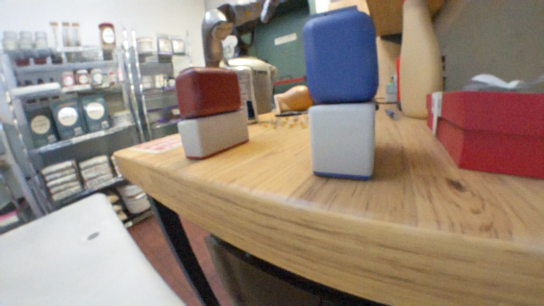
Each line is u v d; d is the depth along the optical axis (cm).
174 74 194.1
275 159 11.6
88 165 107.2
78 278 8.0
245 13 40.0
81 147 127.7
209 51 46.9
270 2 37.2
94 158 121.1
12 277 6.9
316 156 8.0
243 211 8.5
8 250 9.4
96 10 112.2
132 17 142.0
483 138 5.7
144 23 154.3
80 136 101.1
